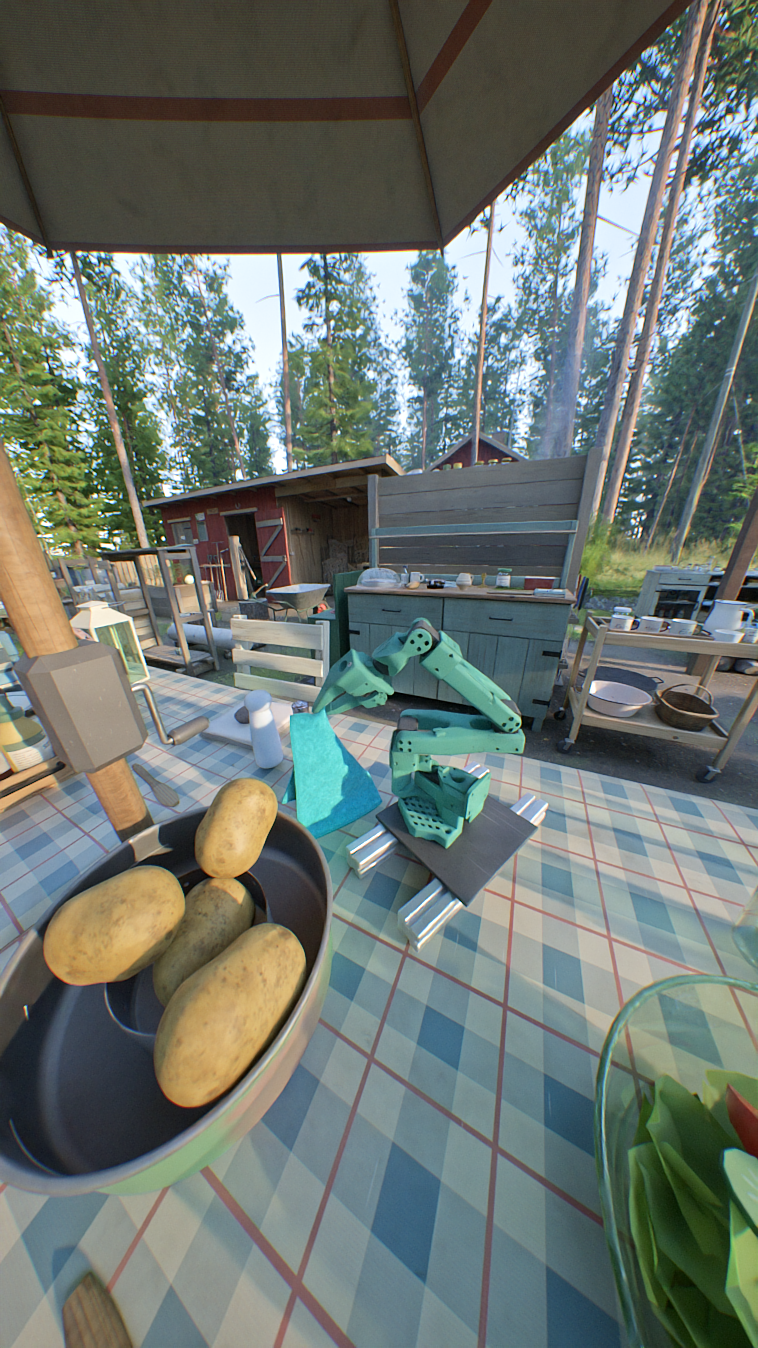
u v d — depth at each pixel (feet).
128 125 2.082
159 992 0.714
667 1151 0.513
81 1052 0.721
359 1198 0.542
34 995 0.715
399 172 2.435
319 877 1.035
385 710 7.262
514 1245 0.495
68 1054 0.716
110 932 0.646
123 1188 0.499
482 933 0.972
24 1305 0.445
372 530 7.498
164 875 0.775
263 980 0.617
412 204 2.643
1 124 2.041
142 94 1.955
